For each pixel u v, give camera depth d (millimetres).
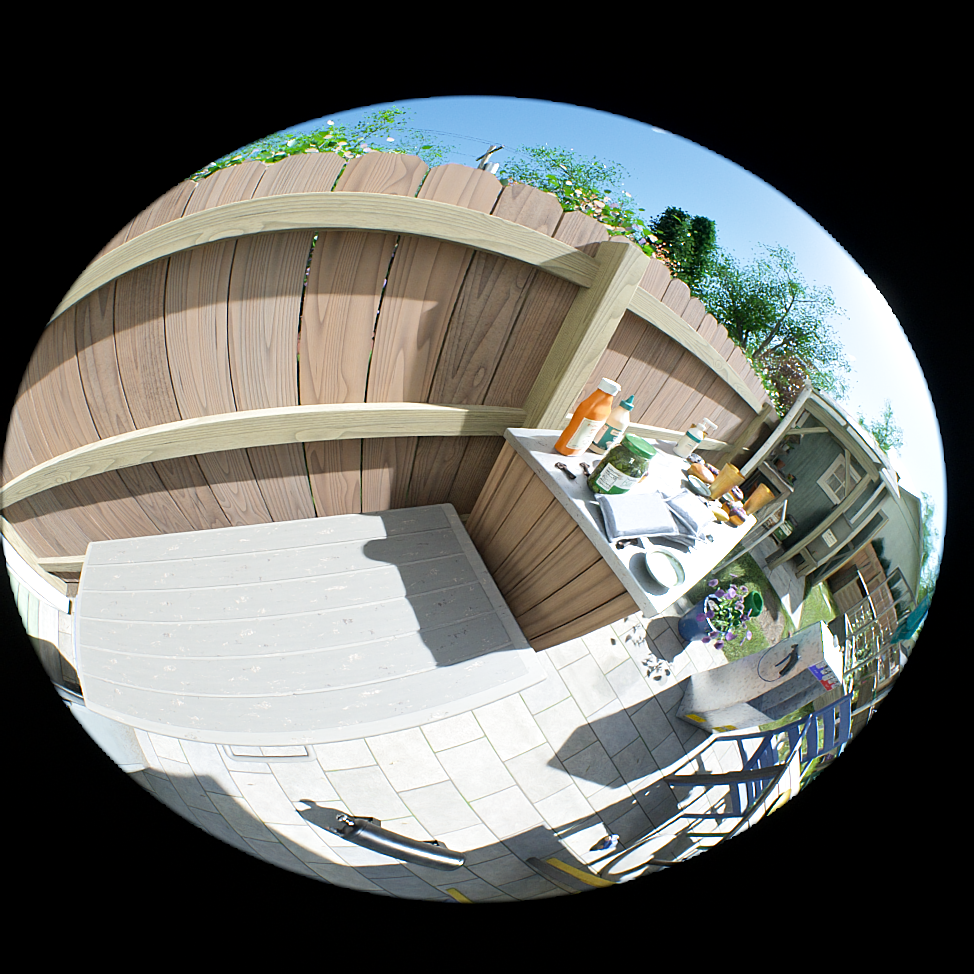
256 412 468
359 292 374
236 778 258
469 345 558
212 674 284
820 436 1945
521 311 518
